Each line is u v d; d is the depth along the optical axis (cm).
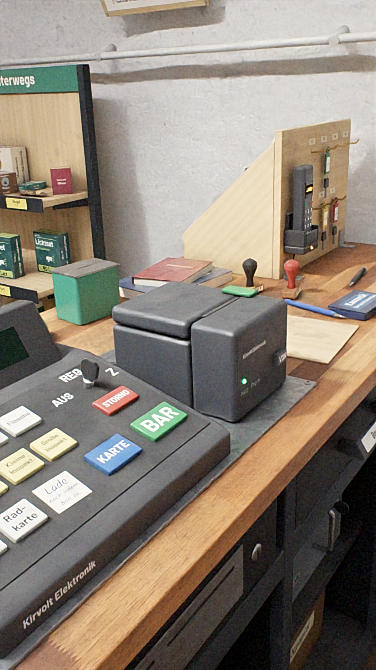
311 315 111.3
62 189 183.7
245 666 94.4
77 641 47.6
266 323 77.4
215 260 139.1
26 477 57.7
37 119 192.1
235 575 67.7
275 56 154.7
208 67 167.4
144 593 51.9
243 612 73.0
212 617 64.8
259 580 75.9
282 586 82.7
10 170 196.3
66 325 111.0
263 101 164.5
